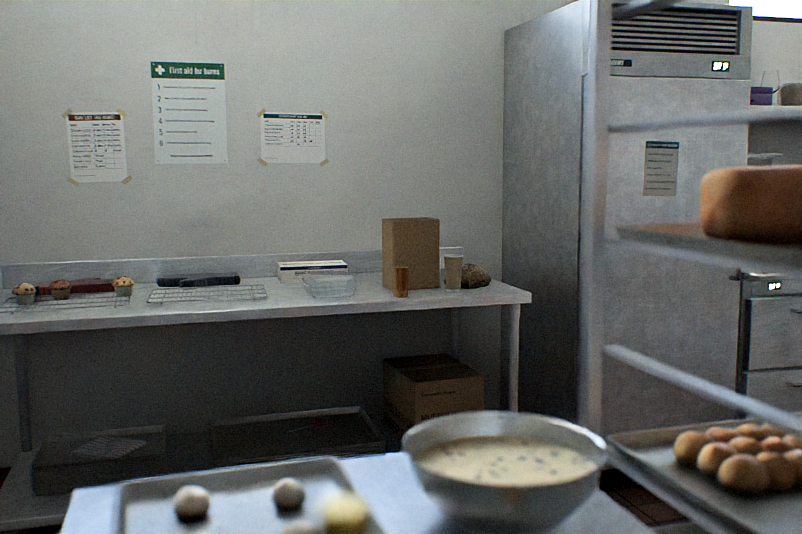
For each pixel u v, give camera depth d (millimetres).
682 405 3121
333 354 3509
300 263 3246
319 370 3500
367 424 3219
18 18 2985
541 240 3251
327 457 1209
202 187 3256
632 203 2940
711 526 1080
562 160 3046
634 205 2944
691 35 2967
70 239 3136
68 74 3058
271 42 3262
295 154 3345
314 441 3025
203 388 3362
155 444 2927
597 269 1316
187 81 3184
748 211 1180
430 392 3011
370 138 3433
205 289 2893
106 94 3107
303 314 2660
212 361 3359
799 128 4075
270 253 3371
